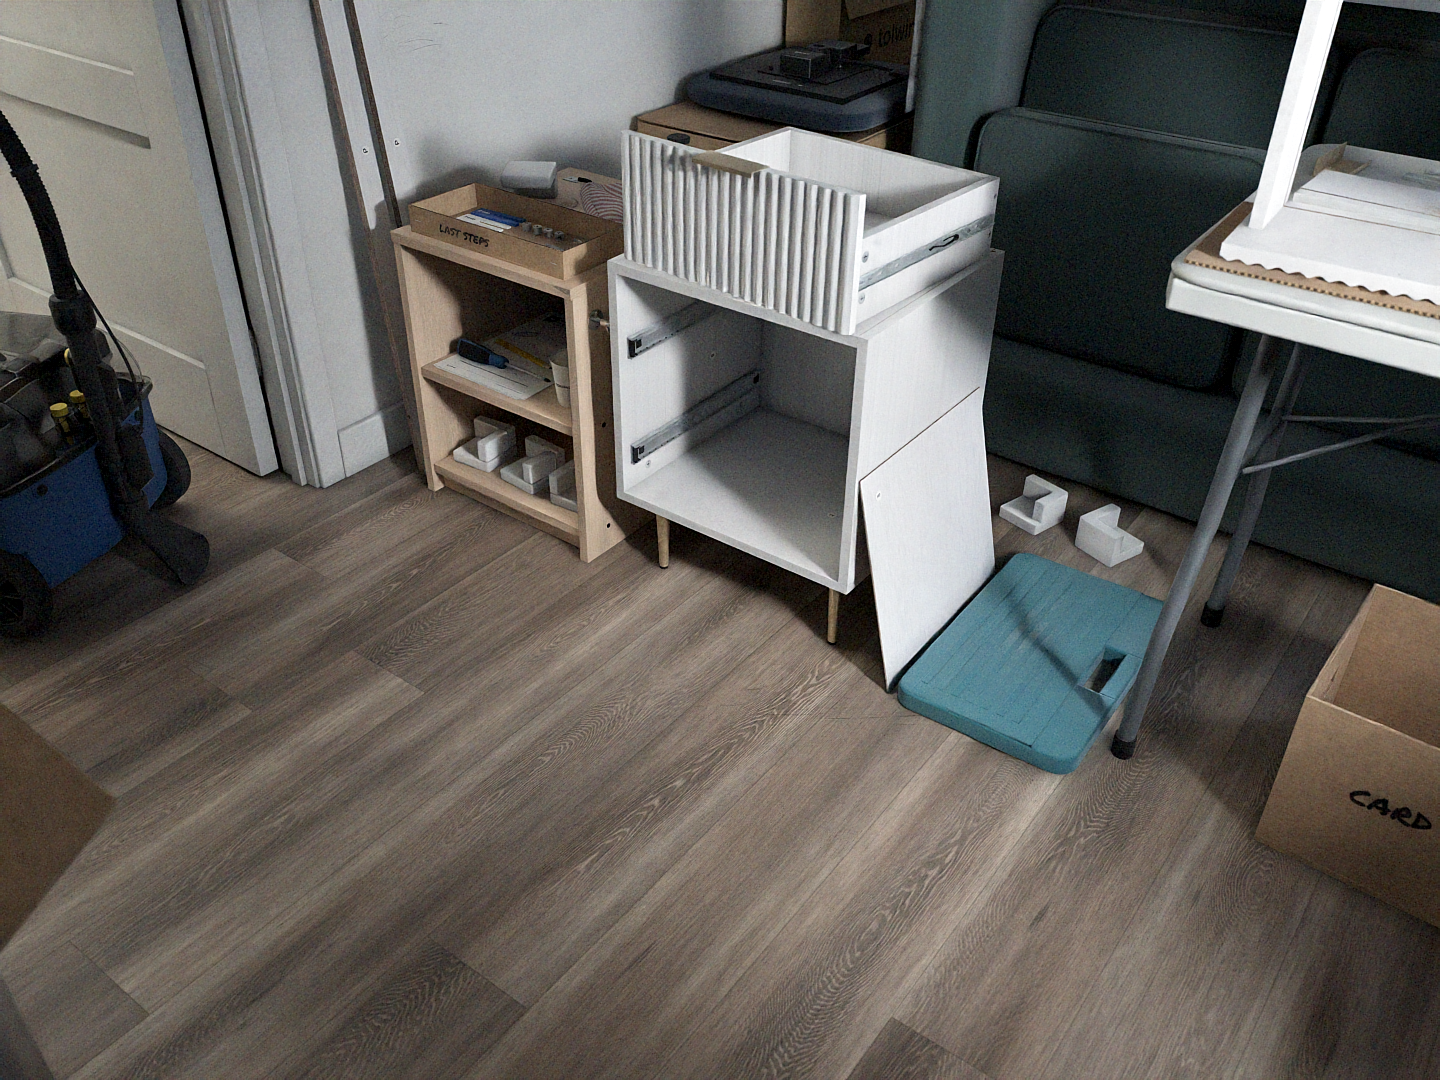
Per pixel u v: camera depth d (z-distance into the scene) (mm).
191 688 1839
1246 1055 1358
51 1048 1347
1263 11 2206
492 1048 1353
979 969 1446
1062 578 2046
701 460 2086
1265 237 1305
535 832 1613
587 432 1991
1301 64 1232
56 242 1739
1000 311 2412
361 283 2230
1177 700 1845
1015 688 1814
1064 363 2359
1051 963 1454
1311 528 2092
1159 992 1423
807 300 1602
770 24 2951
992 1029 1380
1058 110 2371
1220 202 2096
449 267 2142
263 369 2234
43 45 2128
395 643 1933
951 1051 1357
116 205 2224
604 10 2487
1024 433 2348
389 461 2396
